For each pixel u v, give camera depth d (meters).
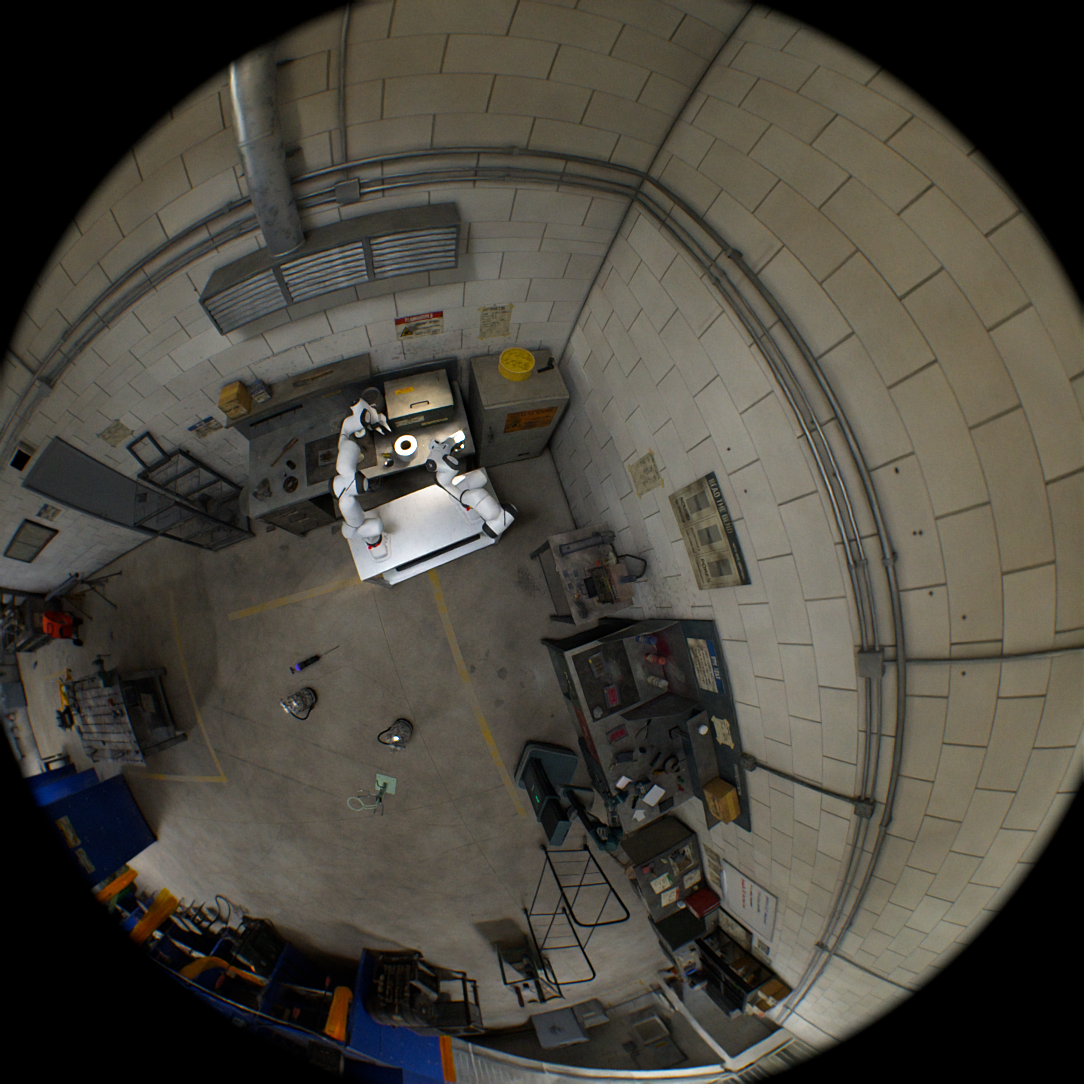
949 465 0.443
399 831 2.248
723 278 0.941
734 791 1.565
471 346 2.049
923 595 0.585
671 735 2.175
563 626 3.084
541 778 2.154
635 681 2.225
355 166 0.530
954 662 0.447
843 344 0.645
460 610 2.883
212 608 2.181
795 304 0.733
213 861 1.215
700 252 0.964
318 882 1.740
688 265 1.058
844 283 0.532
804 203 0.463
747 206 0.650
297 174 0.439
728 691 1.607
